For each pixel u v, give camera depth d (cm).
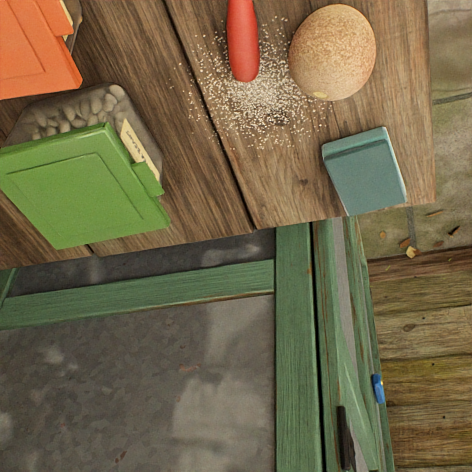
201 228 69.2
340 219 122.6
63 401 68.6
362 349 106.1
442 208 187.9
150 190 52.2
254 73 50.5
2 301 81.1
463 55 147.0
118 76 53.9
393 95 54.3
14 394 71.2
